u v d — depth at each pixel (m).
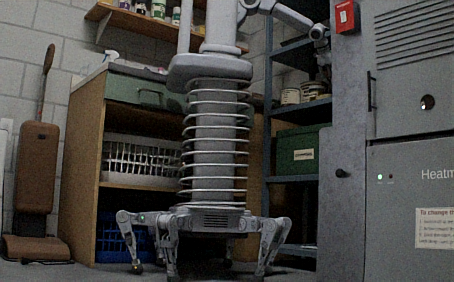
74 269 1.593
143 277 1.561
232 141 1.604
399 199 1.241
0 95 2.005
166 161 2.608
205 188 1.588
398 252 1.213
